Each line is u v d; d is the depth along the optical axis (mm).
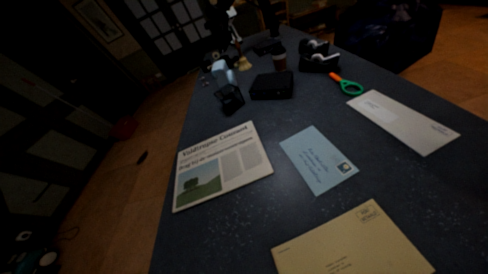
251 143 384
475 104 966
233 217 279
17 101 1331
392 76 407
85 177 1753
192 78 3142
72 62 1966
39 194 1313
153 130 2120
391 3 1176
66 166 1603
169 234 290
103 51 2534
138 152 1851
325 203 249
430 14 1094
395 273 168
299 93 478
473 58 1259
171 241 279
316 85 481
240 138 408
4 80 1272
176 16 2574
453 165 223
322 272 190
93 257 1041
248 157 357
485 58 1215
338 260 193
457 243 167
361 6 1330
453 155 232
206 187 334
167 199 351
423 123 285
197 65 3397
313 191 267
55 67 1739
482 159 214
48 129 1533
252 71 698
